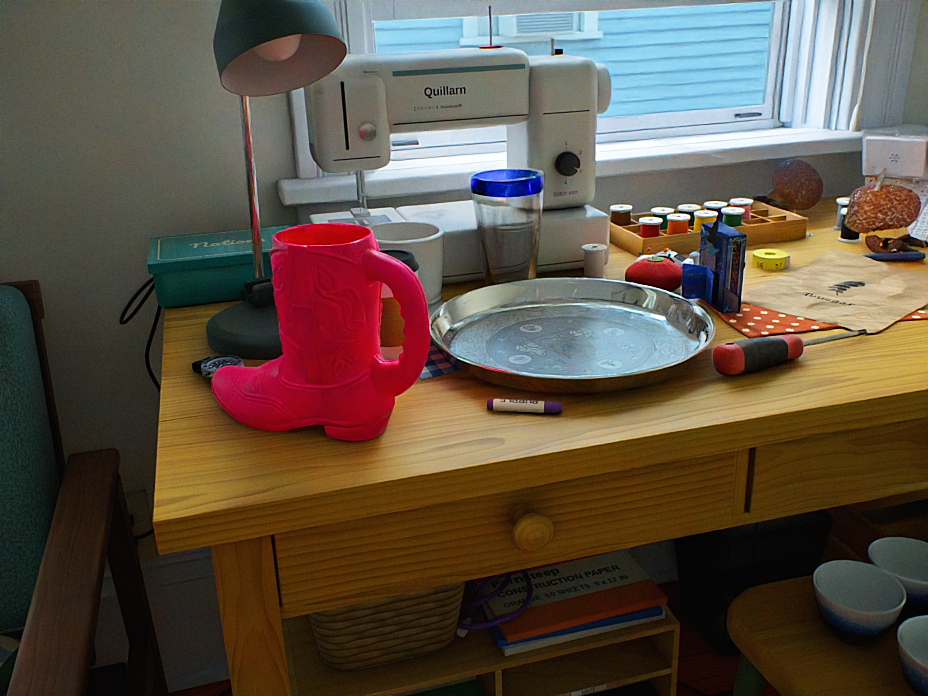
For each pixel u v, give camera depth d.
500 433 0.777
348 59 1.084
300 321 0.725
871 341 0.944
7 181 1.224
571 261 1.195
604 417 0.799
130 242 1.294
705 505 0.860
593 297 1.079
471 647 1.172
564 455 0.747
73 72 1.200
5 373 1.010
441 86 1.111
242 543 0.731
